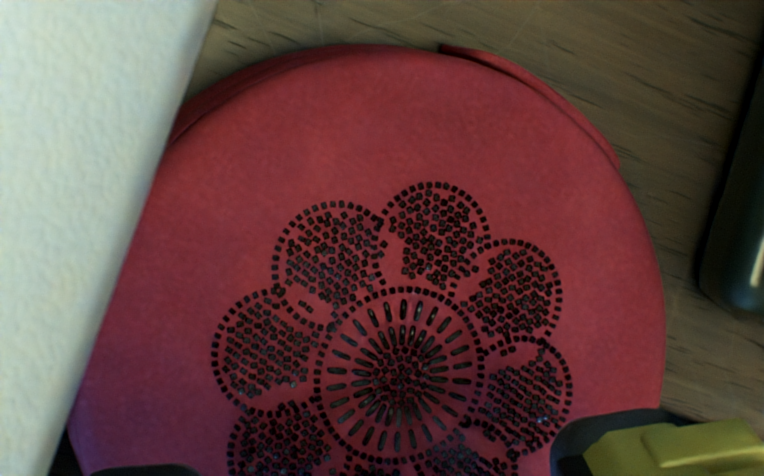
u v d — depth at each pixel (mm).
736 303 240
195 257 203
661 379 229
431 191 210
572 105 222
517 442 220
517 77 219
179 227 202
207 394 206
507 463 221
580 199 219
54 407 51
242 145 203
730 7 245
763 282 238
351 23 226
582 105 240
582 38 238
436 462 216
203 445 207
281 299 207
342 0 226
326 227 206
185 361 204
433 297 212
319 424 211
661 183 246
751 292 238
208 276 204
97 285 50
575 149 218
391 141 209
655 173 245
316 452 210
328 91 206
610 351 224
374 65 208
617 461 162
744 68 247
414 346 213
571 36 237
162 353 204
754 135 240
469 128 212
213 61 221
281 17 223
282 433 209
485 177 213
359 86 207
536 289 218
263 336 207
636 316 225
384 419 213
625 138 243
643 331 225
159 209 202
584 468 165
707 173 248
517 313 216
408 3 229
